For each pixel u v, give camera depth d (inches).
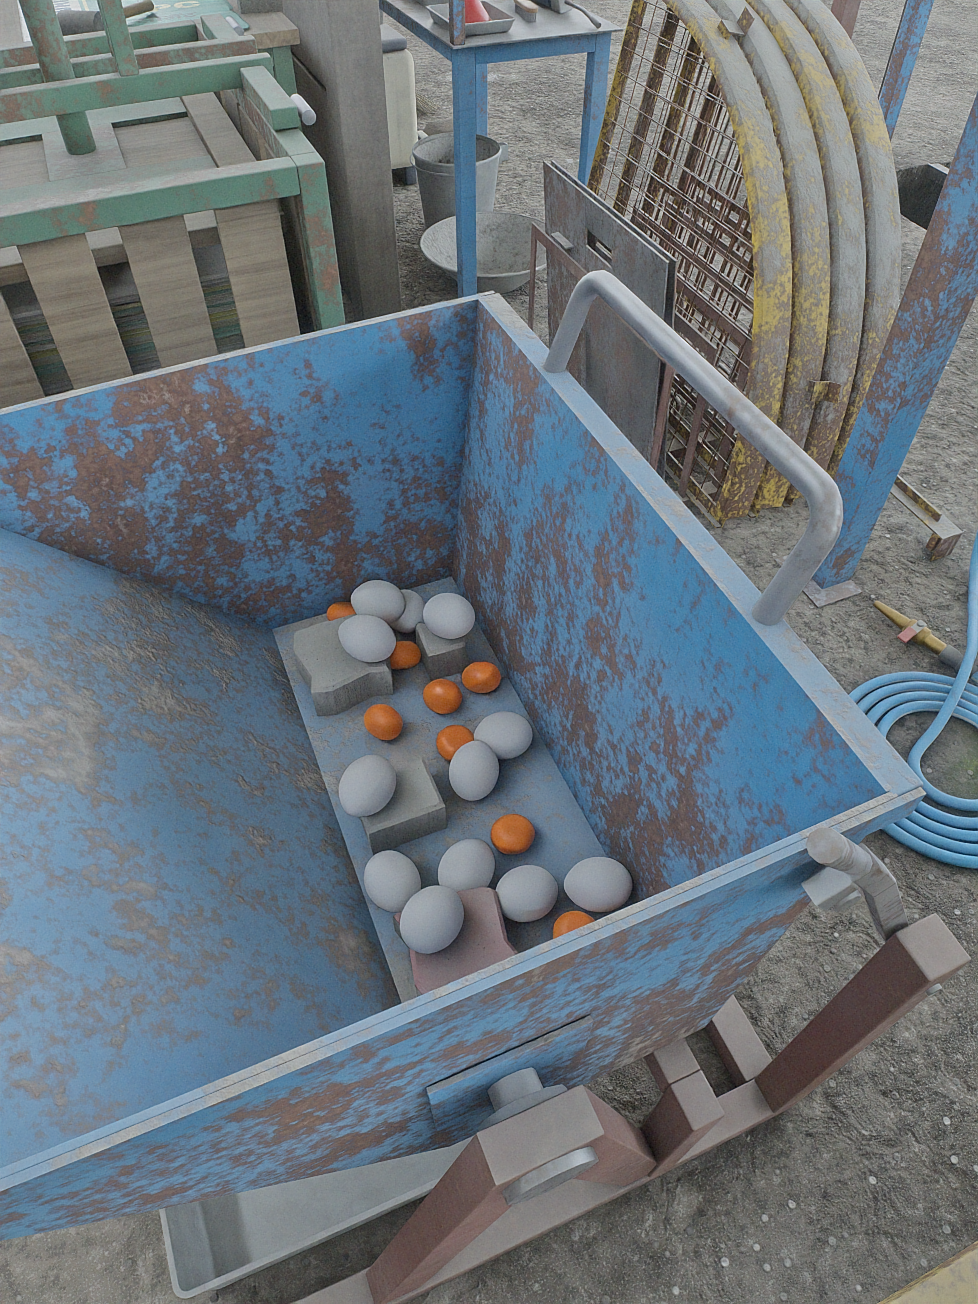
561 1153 24.78
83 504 39.86
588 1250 42.62
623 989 25.97
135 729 36.44
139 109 59.85
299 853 38.65
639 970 25.10
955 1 212.79
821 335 68.97
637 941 22.84
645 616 32.75
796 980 51.58
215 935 31.95
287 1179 26.97
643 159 136.10
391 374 41.47
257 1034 30.22
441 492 48.24
